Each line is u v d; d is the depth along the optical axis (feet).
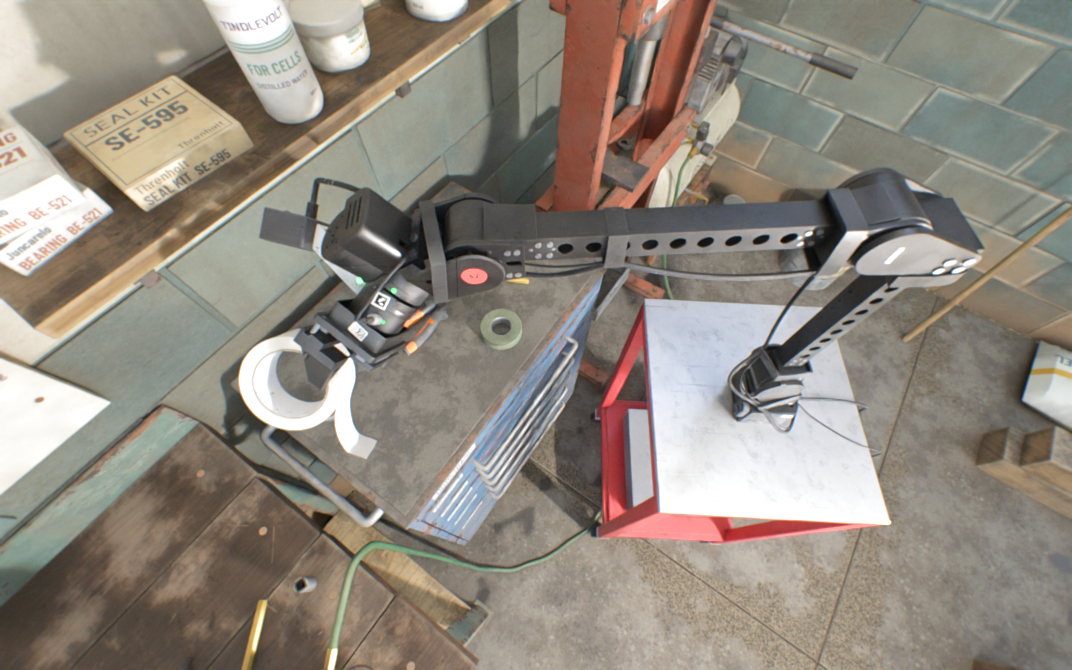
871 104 5.698
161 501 2.636
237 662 2.294
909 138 5.743
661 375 3.086
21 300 1.358
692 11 3.752
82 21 1.560
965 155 5.525
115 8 1.611
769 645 4.857
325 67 1.868
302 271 2.987
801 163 6.751
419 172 3.471
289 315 3.099
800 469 2.815
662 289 6.762
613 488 4.875
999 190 5.592
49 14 1.490
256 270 2.683
